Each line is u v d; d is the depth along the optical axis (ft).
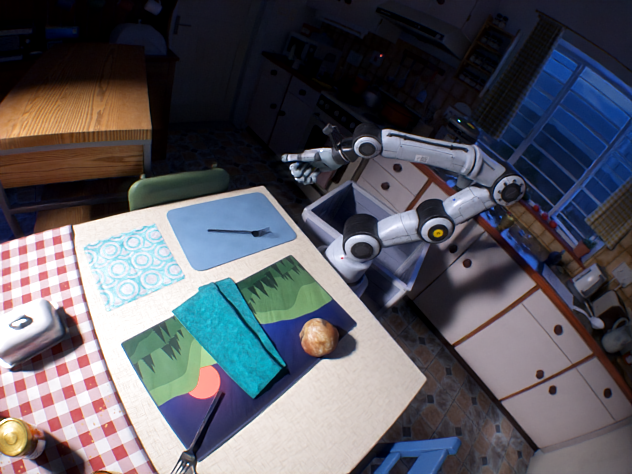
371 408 1.992
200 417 1.508
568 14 3.461
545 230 5.198
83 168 2.121
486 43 4.966
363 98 6.717
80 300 1.644
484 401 5.225
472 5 4.105
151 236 2.311
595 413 3.386
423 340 5.918
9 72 2.817
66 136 1.731
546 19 3.660
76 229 1.998
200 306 2.050
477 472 3.912
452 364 5.706
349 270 3.005
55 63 2.407
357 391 2.063
